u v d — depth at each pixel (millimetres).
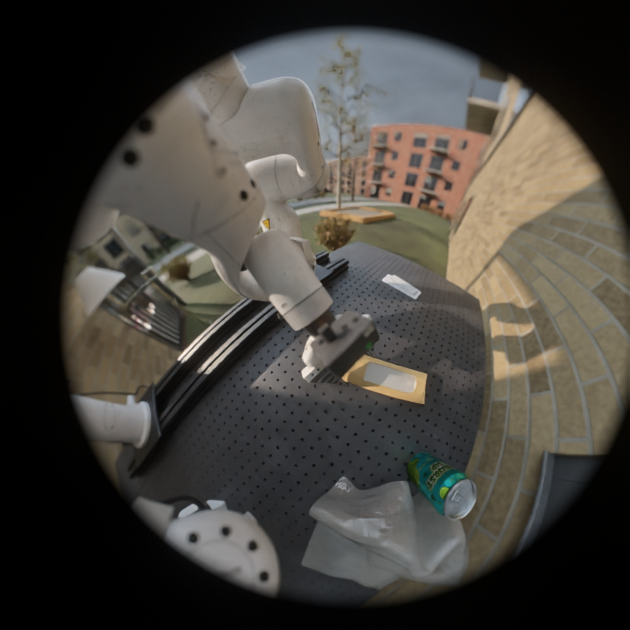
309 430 178
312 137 71
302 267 136
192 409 139
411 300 388
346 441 168
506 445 108
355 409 205
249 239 80
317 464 138
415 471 110
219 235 56
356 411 202
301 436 166
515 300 310
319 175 140
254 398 194
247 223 67
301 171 121
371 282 429
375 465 140
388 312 351
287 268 122
